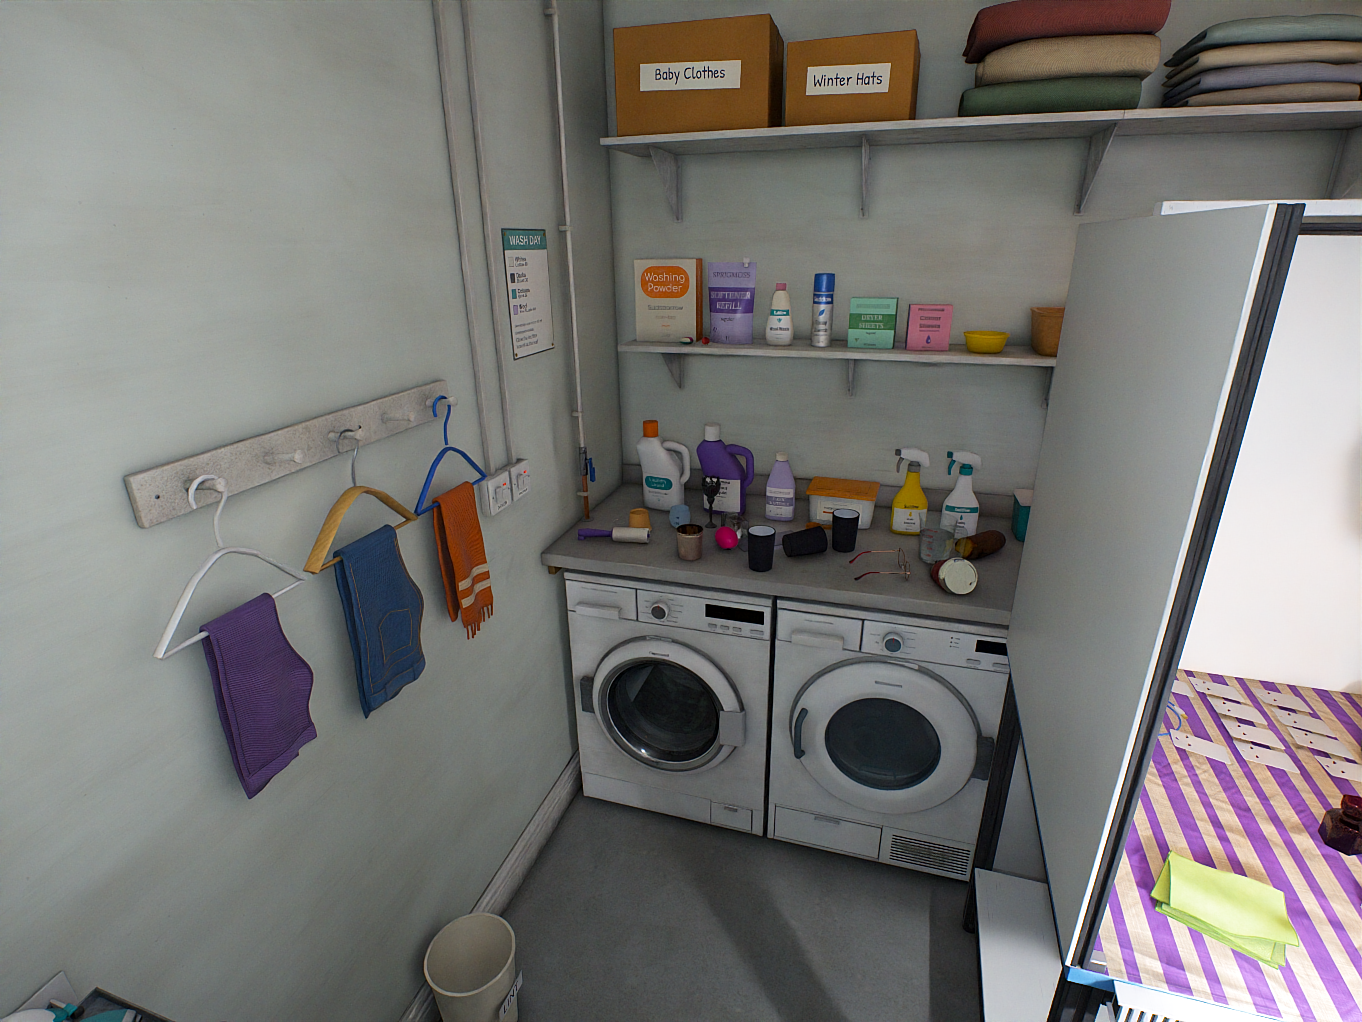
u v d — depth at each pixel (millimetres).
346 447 1180
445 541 1455
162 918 946
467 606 1479
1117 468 874
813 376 2164
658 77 1734
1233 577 1358
